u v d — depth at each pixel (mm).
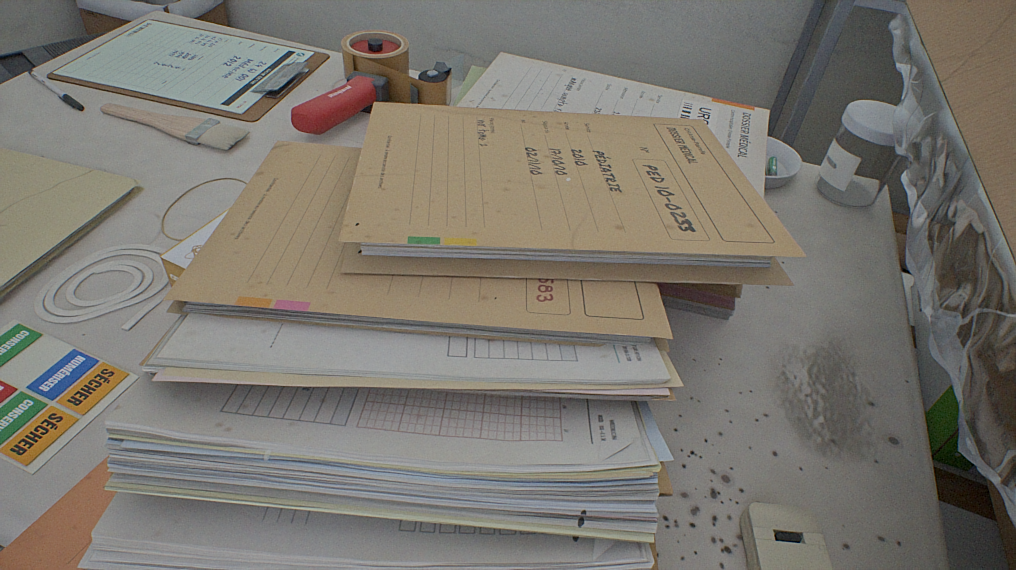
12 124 825
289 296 415
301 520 374
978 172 453
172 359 370
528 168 527
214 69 959
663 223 473
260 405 382
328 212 500
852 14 1551
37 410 525
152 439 352
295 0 2028
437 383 376
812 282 718
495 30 1874
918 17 660
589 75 764
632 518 352
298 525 371
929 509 523
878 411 593
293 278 430
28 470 488
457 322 408
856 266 744
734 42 1680
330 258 452
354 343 400
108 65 944
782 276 474
